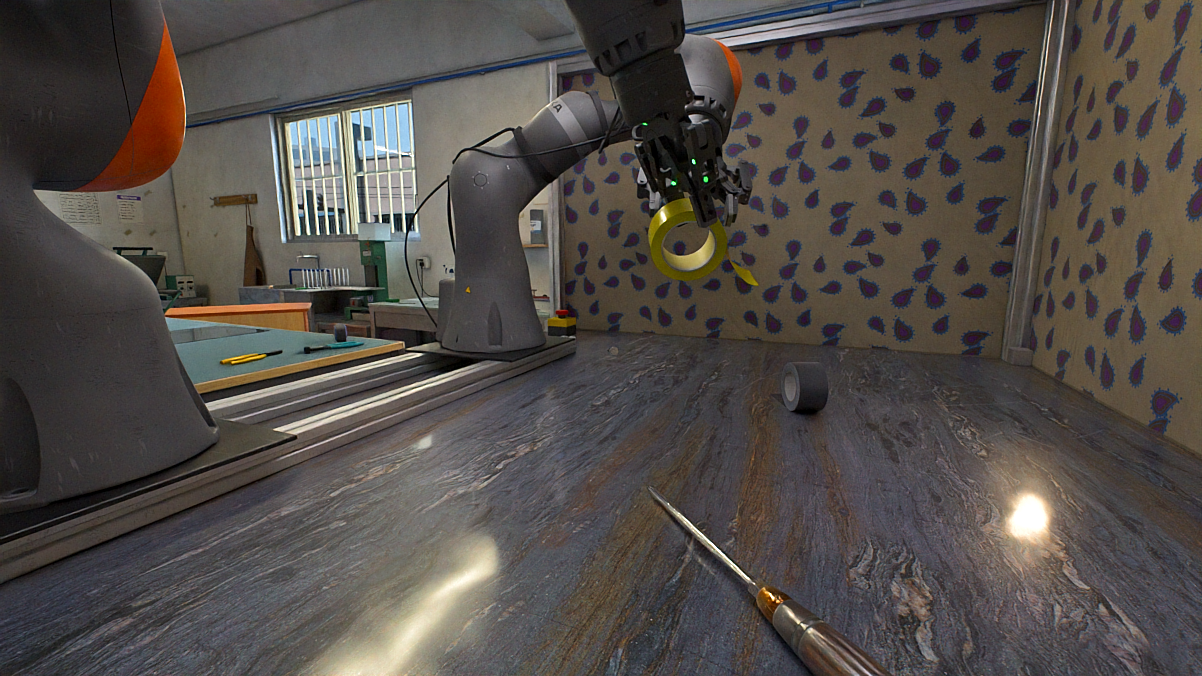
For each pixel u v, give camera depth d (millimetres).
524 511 504
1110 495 538
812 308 1388
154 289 531
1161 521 486
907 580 398
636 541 452
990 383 997
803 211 1361
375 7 3917
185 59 5047
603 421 772
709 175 496
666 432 725
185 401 533
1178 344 691
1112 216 870
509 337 1080
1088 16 1001
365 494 539
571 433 721
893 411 821
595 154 1574
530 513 500
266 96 4610
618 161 1548
